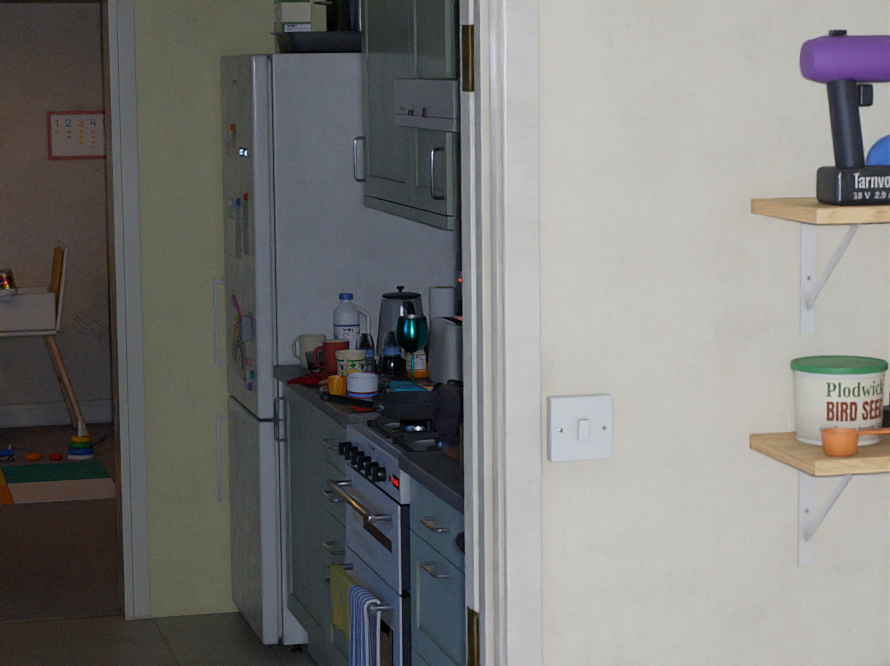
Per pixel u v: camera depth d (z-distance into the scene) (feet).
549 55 9.651
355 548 19.105
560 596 9.940
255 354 22.574
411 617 17.597
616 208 9.804
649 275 9.877
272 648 23.228
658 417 9.963
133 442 24.246
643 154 9.808
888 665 10.386
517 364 9.716
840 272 10.106
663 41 9.773
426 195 20.076
